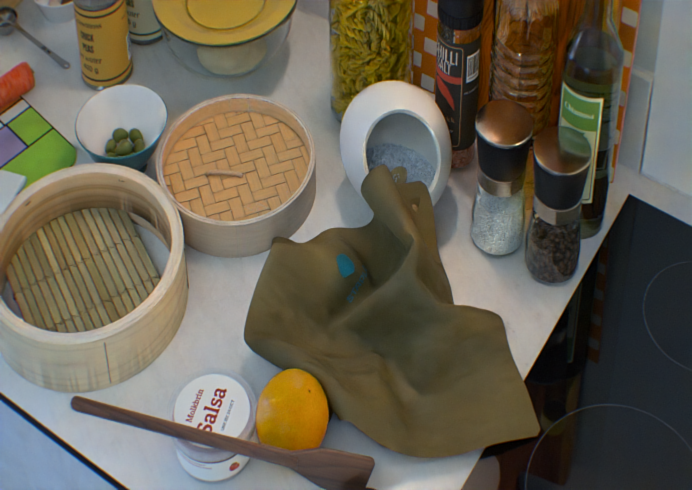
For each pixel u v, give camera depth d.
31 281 1.509
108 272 1.518
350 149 1.547
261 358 1.457
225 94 1.742
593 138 1.480
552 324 1.485
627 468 1.352
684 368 1.435
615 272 1.527
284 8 1.692
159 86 1.754
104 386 1.429
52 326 1.466
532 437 1.380
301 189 1.564
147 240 1.573
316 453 1.292
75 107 1.730
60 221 1.571
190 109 1.657
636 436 1.378
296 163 1.620
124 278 1.512
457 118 1.594
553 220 1.471
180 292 1.475
